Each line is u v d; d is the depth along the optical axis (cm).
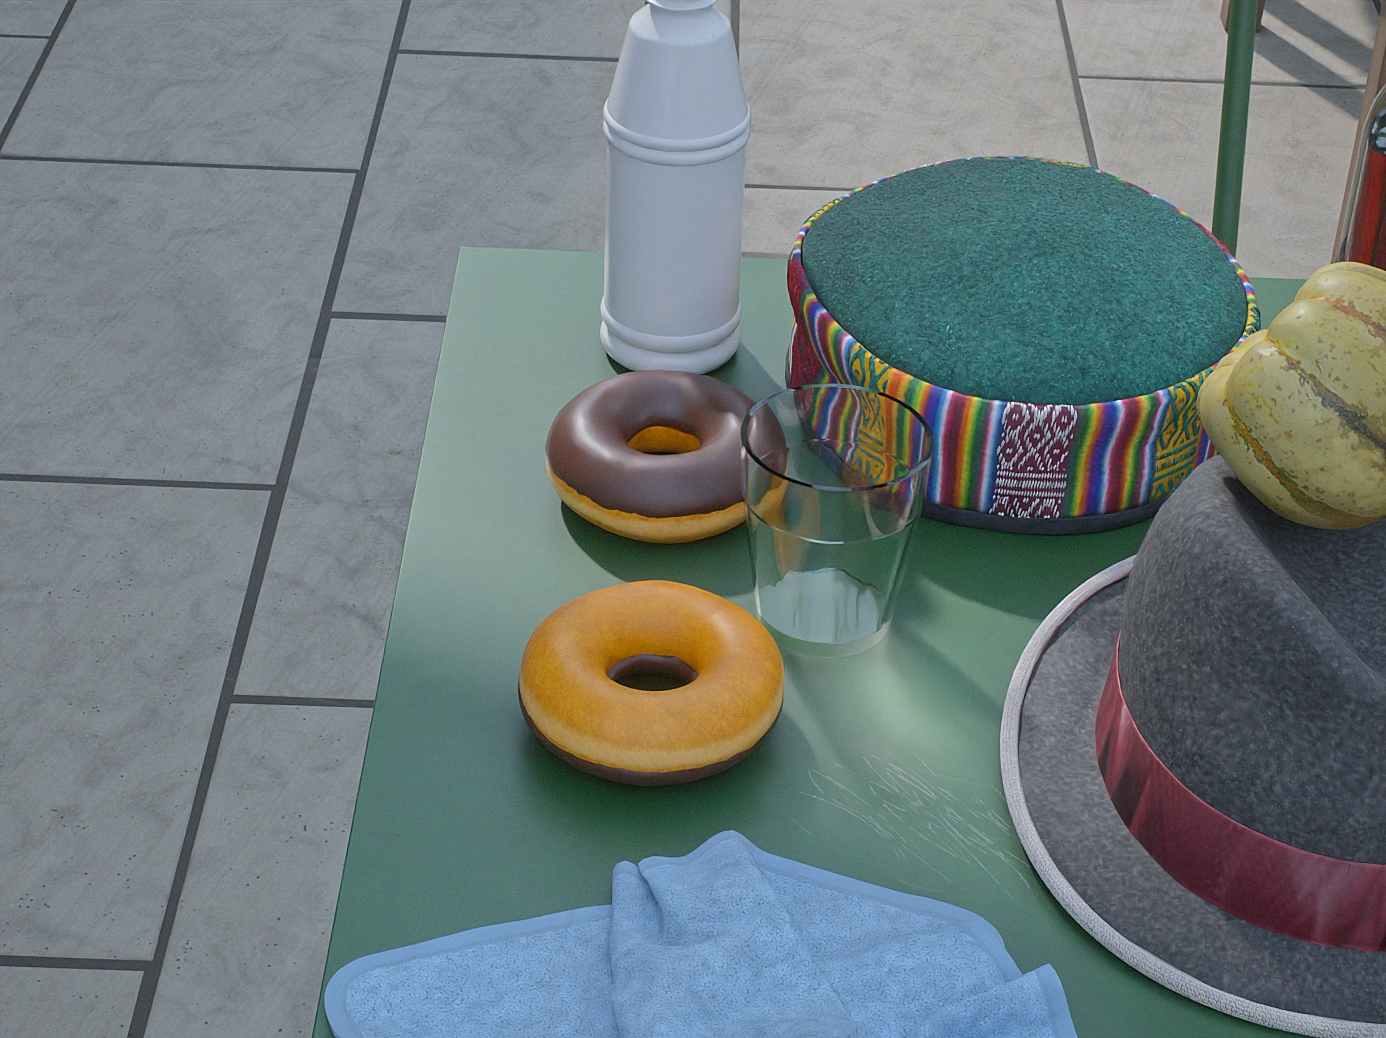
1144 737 96.9
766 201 286.1
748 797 100.3
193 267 270.8
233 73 307.3
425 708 104.0
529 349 126.0
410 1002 90.7
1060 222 117.6
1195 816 94.2
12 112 298.0
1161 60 317.8
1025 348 112.2
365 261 273.1
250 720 212.5
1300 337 93.2
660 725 98.2
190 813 203.6
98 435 245.3
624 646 103.6
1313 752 91.2
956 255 115.7
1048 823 98.2
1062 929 95.0
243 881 197.3
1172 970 92.5
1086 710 104.1
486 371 124.3
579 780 100.8
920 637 108.7
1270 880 92.6
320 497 238.4
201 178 286.4
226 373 254.6
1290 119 306.1
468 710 104.0
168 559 230.0
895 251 116.7
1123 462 113.6
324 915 194.7
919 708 105.0
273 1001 187.5
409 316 264.6
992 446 112.1
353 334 261.4
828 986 90.2
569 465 112.8
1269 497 95.5
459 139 295.8
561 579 111.2
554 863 97.0
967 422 111.5
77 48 311.4
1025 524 114.5
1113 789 99.2
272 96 302.7
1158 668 96.0
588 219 281.7
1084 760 101.4
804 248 119.0
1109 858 96.7
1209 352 114.1
